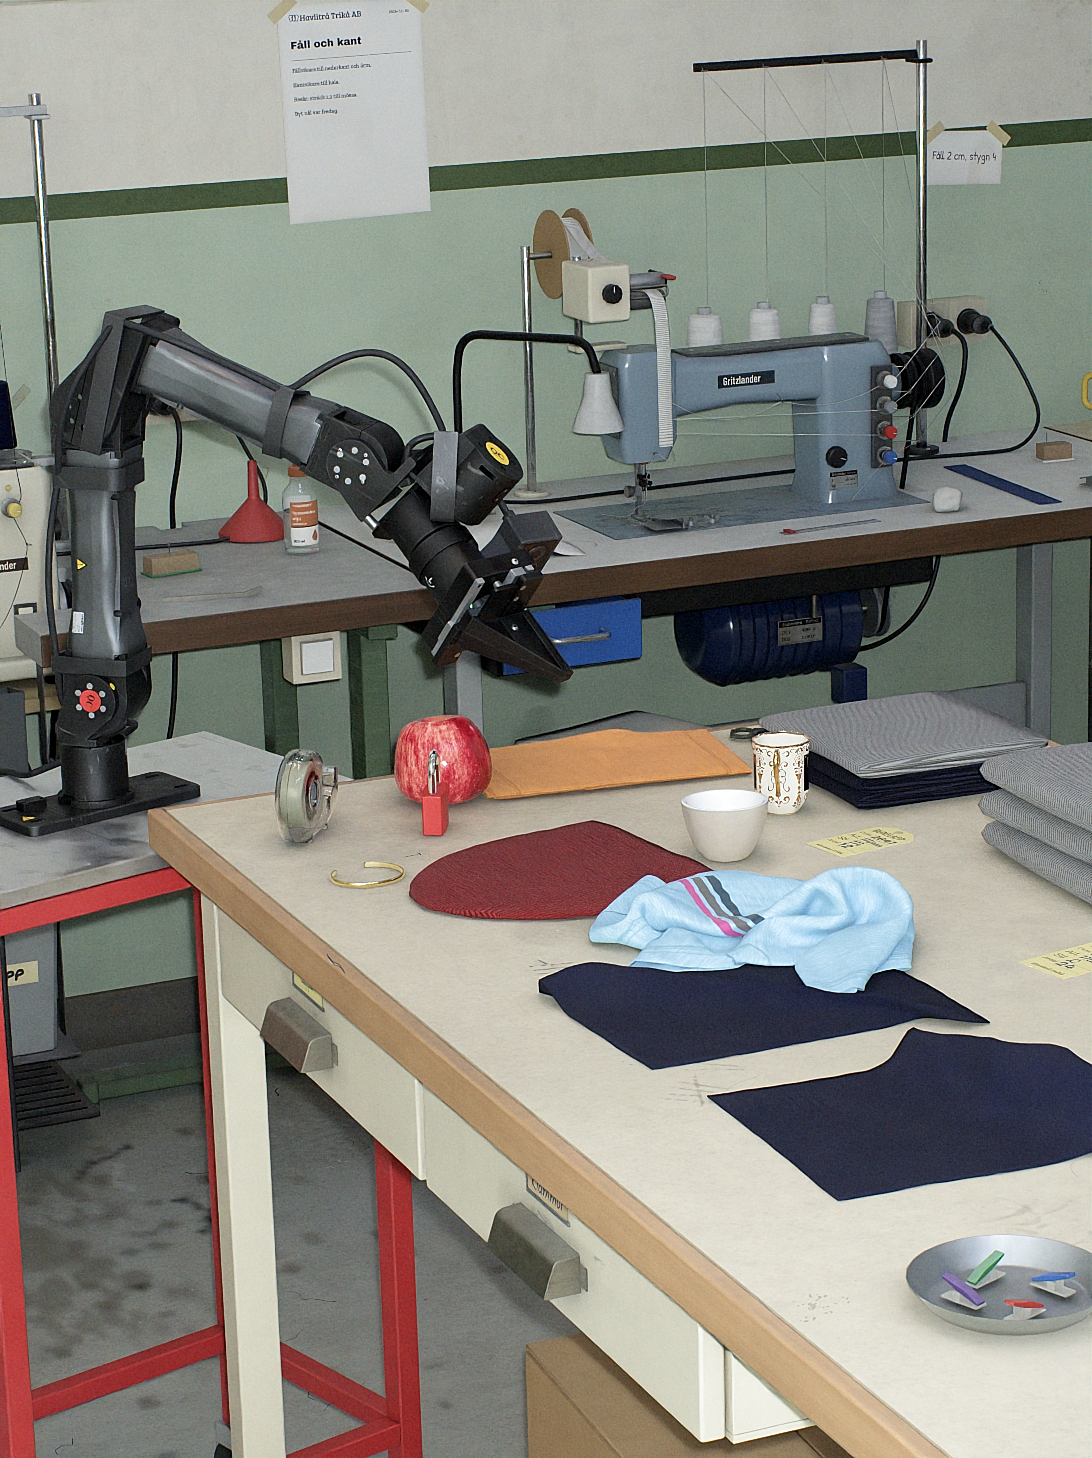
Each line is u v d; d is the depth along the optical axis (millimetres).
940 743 3020
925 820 2957
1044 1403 1899
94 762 3186
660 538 4650
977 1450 1848
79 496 3122
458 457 3007
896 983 2557
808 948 2623
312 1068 2774
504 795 3043
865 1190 2186
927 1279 2046
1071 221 5364
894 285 5266
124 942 5008
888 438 4838
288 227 4863
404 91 4885
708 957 2600
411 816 3010
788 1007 2505
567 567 4495
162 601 4371
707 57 5059
